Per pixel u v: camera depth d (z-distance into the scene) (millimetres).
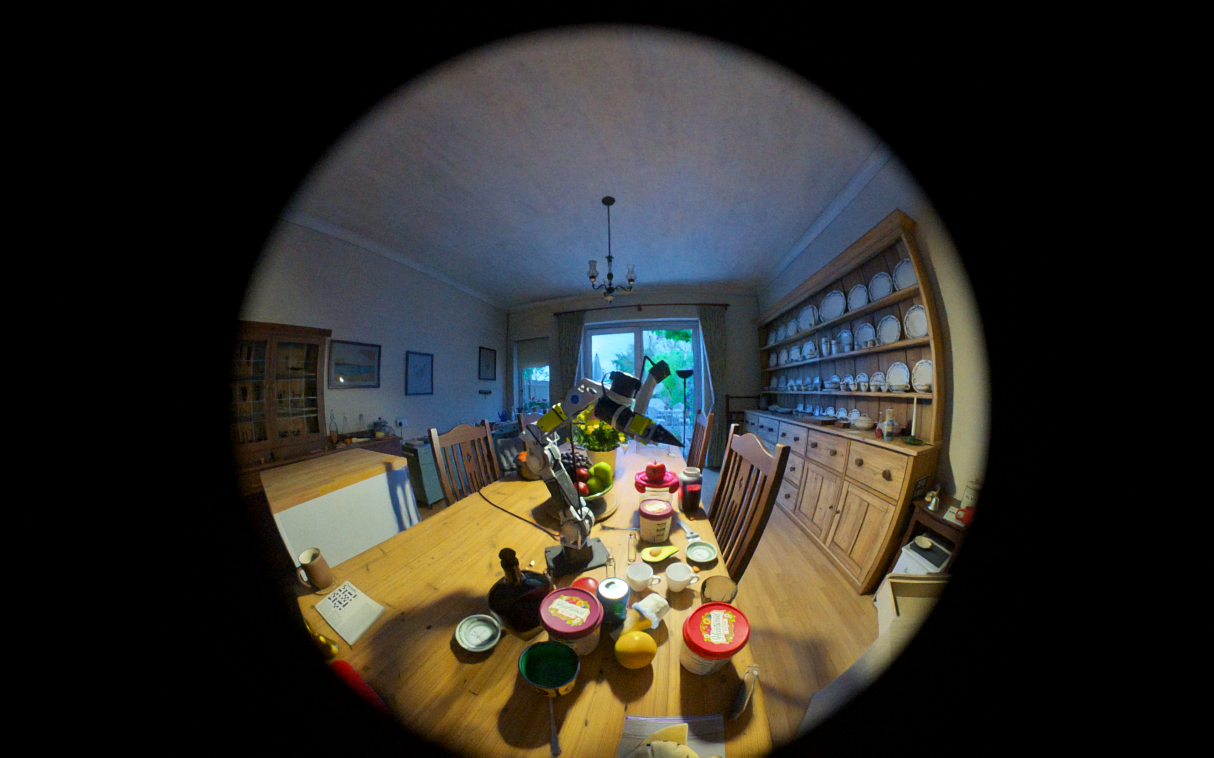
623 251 2303
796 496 1519
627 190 1321
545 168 1023
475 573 425
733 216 1456
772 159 675
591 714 119
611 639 282
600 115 596
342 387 1121
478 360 3218
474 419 2993
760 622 656
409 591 283
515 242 1941
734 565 501
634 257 2434
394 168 490
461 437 969
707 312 3084
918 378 486
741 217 1439
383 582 266
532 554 548
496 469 1175
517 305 3779
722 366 3092
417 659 129
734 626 203
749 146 645
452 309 2548
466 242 1727
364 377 1377
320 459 529
